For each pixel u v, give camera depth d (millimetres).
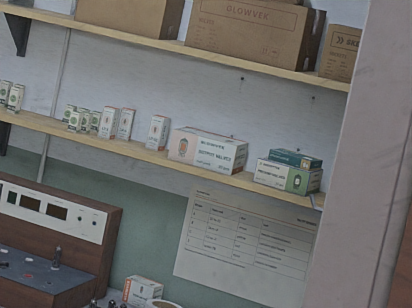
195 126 3602
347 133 1616
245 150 3472
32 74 3862
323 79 3182
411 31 1576
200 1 3365
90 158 3765
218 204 3565
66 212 3554
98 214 3509
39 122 3661
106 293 3650
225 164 3385
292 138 3463
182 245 3618
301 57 3258
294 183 3292
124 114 3639
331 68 3198
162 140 3572
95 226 3514
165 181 3647
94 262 3518
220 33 3336
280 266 3477
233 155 3374
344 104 3393
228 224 3550
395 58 1586
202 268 3589
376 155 1598
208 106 3583
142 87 3682
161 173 3653
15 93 3732
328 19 3414
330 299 1627
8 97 3847
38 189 3609
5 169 3909
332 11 3409
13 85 3894
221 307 3564
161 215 3653
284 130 3474
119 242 3719
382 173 1594
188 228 3609
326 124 3417
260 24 3278
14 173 3893
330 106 3412
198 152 3419
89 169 3767
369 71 1602
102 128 3604
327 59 3202
